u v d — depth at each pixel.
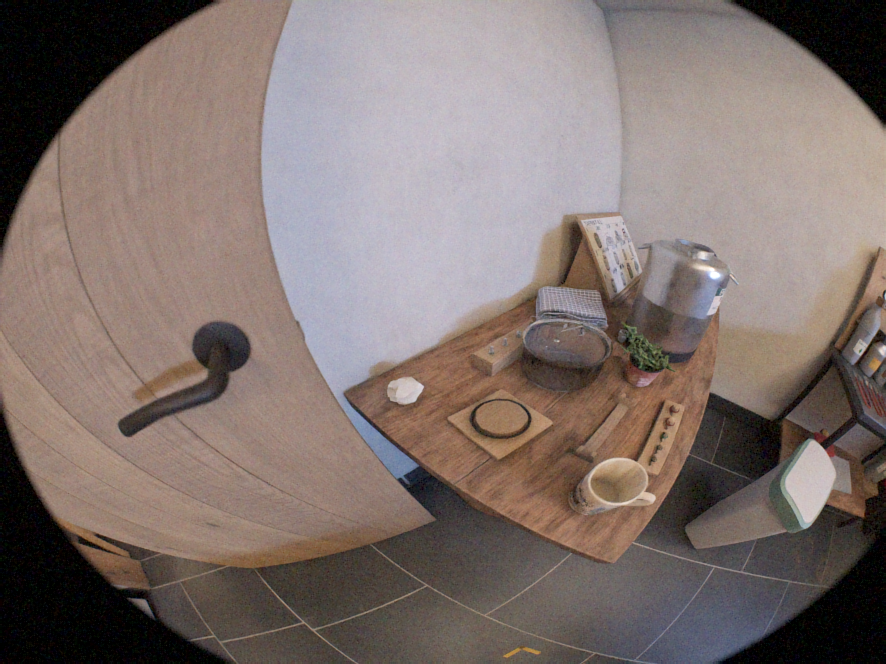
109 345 0.072
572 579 0.496
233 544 0.245
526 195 0.622
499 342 0.603
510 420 0.436
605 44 0.367
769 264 0.690
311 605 0.280
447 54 0.230
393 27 0.123
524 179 0.586
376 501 0.431
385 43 0.154
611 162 0.862
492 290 0.719
